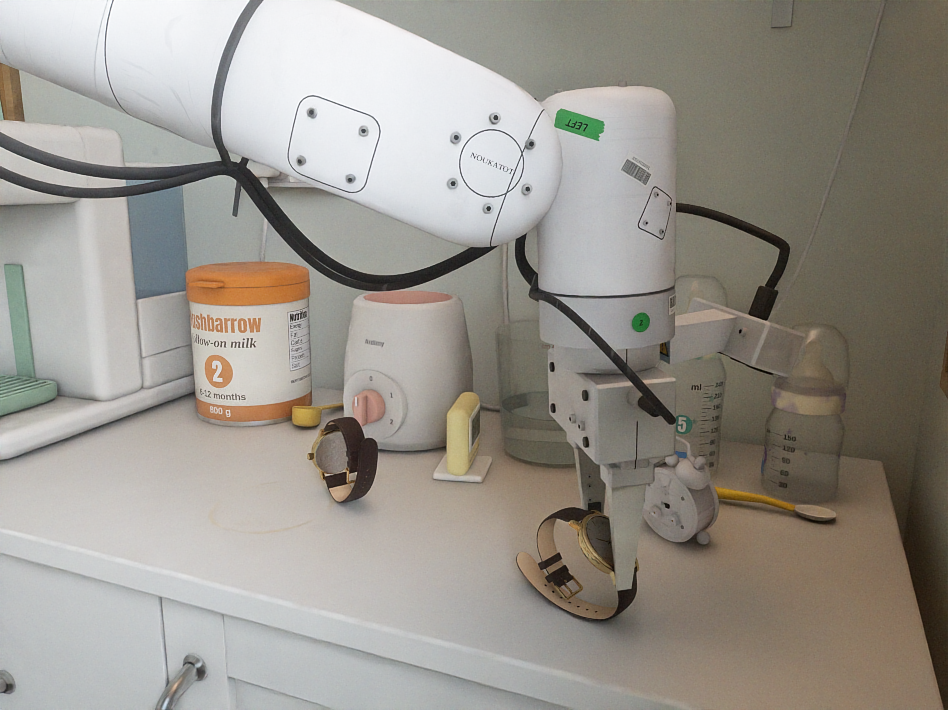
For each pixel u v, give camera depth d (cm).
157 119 37.1
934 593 61.6
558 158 34.6
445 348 76.0
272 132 32.8
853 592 51.9
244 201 101.8
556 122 39.6
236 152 34.9
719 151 78.4
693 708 40.5
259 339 82.9
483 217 34.0
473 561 55.5
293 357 85.8
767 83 75.5
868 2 71.0
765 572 54.4
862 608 49.9
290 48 32.0
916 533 72.2
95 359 81.7
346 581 52.6
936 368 70.7
